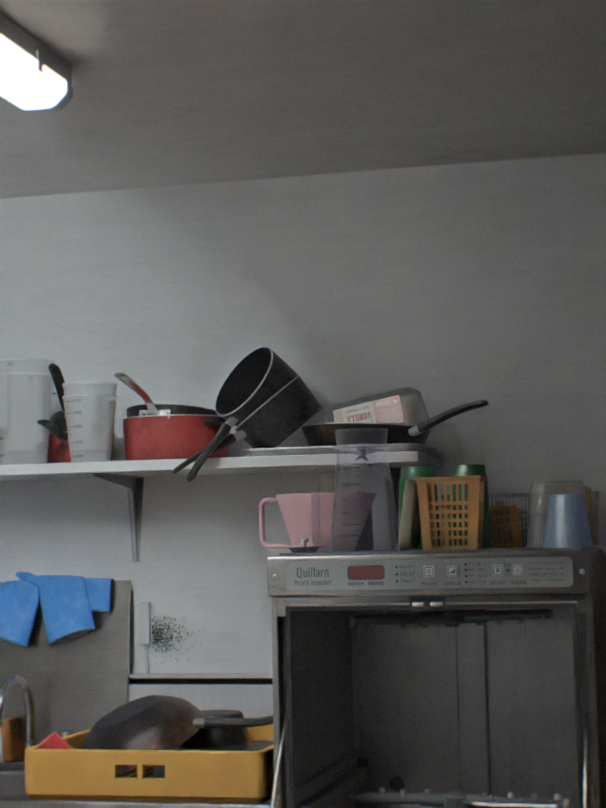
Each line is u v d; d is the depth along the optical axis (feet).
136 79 9.733
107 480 11.879
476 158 11.918
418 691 11.504
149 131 10.954
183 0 8.344
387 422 11.334
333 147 11.500
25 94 9.032
